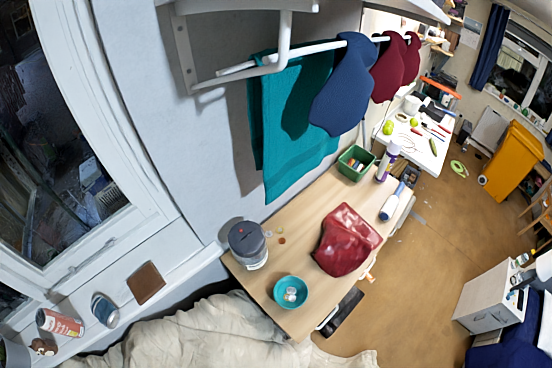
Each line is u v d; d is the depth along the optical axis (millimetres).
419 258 1378
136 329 481
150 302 470
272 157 370
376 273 1352
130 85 239
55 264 391
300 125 380
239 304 616
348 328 1107
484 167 1919
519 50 1110
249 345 500
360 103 258
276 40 370
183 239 608
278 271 619
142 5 183
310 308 534
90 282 477
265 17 320
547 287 416
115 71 212
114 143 387
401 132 1199
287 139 380
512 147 1283
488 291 767
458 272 1219
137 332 467
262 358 482
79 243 444
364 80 237
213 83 243
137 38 207
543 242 953
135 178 474
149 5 189
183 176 404
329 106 259
